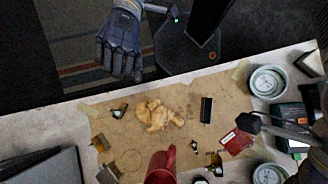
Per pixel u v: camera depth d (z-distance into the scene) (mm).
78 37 1184
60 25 1187
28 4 1196
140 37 1170
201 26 732
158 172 386
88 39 1182
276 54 381
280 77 367
